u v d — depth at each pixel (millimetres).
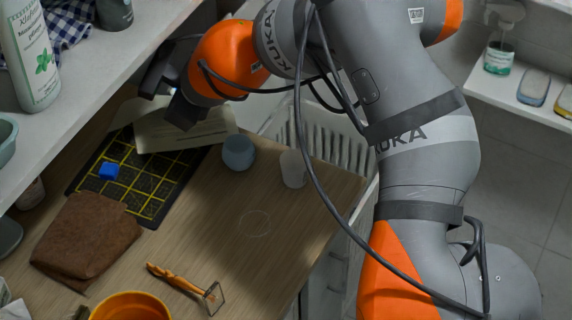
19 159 1142
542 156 2039
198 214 1655
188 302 1526
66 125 1182
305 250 1596
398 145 1057
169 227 1635
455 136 1046
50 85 1190
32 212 1663
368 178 2395
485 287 986
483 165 2171
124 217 1622
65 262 1536
